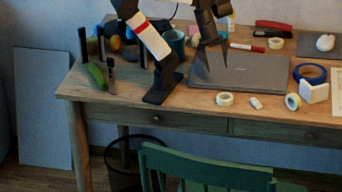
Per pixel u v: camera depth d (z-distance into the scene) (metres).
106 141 3.423
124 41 2.829
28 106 3.311
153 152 2.072
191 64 2.675
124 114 2.572
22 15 3.146
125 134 3.263
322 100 2.455
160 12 2.987
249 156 3.284
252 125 2.475
